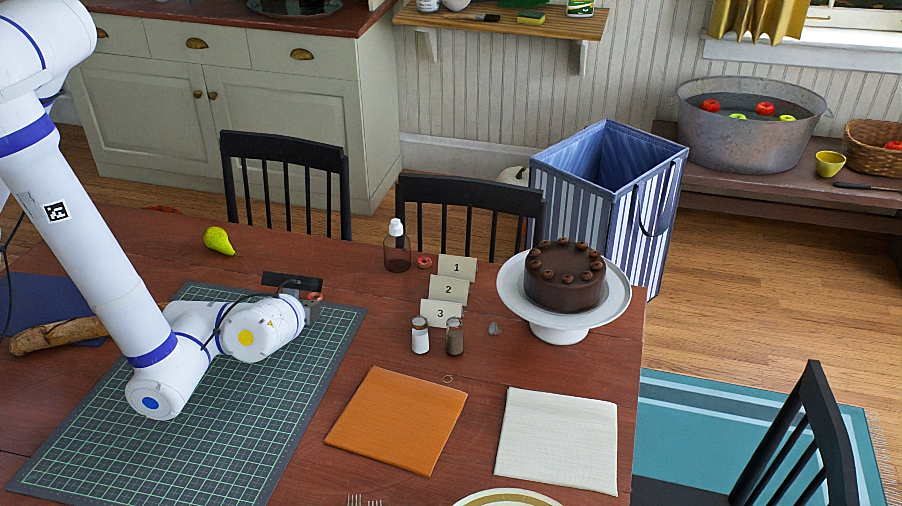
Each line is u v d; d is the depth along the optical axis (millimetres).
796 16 2814
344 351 1560
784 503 2129
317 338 1594
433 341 1587
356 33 2839
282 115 3173
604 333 1604
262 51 3021
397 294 1718
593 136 2697
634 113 3255
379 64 3185
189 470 1318
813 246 3154
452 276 1757
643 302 1688
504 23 2897
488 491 1222
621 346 1571
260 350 1357
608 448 1348
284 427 1395
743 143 2726
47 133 1074
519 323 1632
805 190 2726
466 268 1746
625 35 3076
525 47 3216
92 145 3558
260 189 3449
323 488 1288
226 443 1366
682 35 3017
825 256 3096
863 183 2749
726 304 2849
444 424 1395
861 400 2452
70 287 1743
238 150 2123
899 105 2955
